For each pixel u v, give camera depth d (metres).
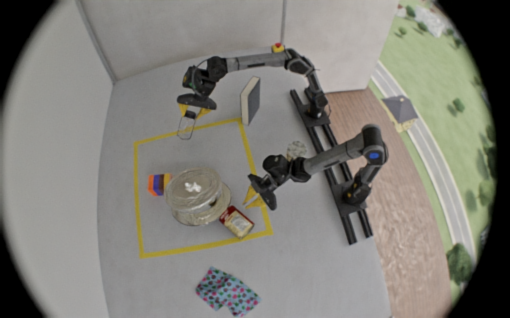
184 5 1.181
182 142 1.086
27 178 0.475
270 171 0.758
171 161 1.040
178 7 1.182
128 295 0.755
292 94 1.172
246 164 1.023
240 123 1.125
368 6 1.337
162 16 1.206
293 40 1.639
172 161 1.040
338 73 2.068
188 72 0.716
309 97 1.167
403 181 1.822
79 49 0.851
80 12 0.774
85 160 0.909
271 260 0.832
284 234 0.878
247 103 0.977
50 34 0.559
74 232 0.698
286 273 0.806
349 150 0.586
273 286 0.784
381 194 1.779
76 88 0.855
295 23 1.487
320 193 0.950
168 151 1.066
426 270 1.401
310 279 0.788
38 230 0.480
